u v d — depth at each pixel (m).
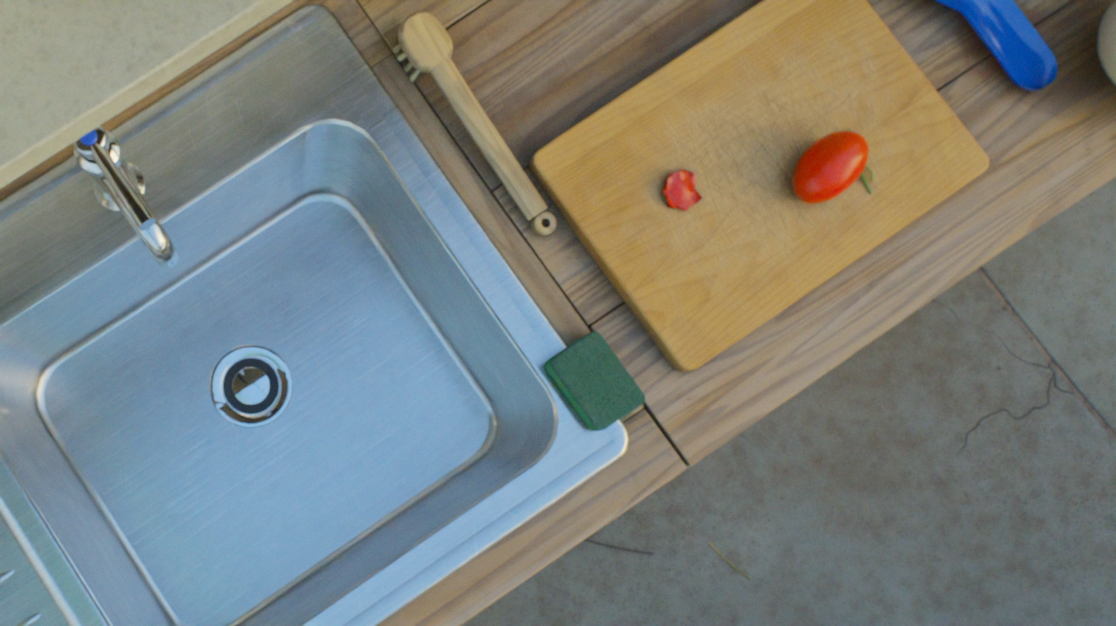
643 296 0.933
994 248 0.960
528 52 0.984
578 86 0.980
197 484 1.124
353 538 1.117
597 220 0.942
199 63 0.983
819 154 0.909
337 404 1.134
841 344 0.950
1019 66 0.973
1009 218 0.964
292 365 1.140
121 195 0.813
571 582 1.807
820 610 1.800
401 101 0.979
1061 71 0.980
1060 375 1.851
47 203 0.965
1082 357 1.851
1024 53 0.976
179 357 1.141
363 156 1.018
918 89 0.956
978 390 1.845
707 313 0.931
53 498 0.991
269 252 1.155
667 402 0.944
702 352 0.927
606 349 0.921
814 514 1.820
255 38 0.983
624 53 0.983
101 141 0.823
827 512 1.820
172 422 1.133
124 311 1.135
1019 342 1.855
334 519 1.120
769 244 0.939
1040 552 1.811
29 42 0.506
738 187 0.945
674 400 0.944
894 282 0.957
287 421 1.132
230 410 1.133
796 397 1.844
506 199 0.967
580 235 0.952
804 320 0.953
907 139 0.950
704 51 0.960
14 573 0.931
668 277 0.935
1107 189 1.887
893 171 0.947
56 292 0.959
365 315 1.146
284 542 1.117
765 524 1.818
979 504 1.821
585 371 0.919
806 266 0.936
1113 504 1.821
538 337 0.949
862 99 0.955
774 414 1.841
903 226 0.942
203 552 1.116
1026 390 1.845
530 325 0.950
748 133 0.951
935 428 1.837
